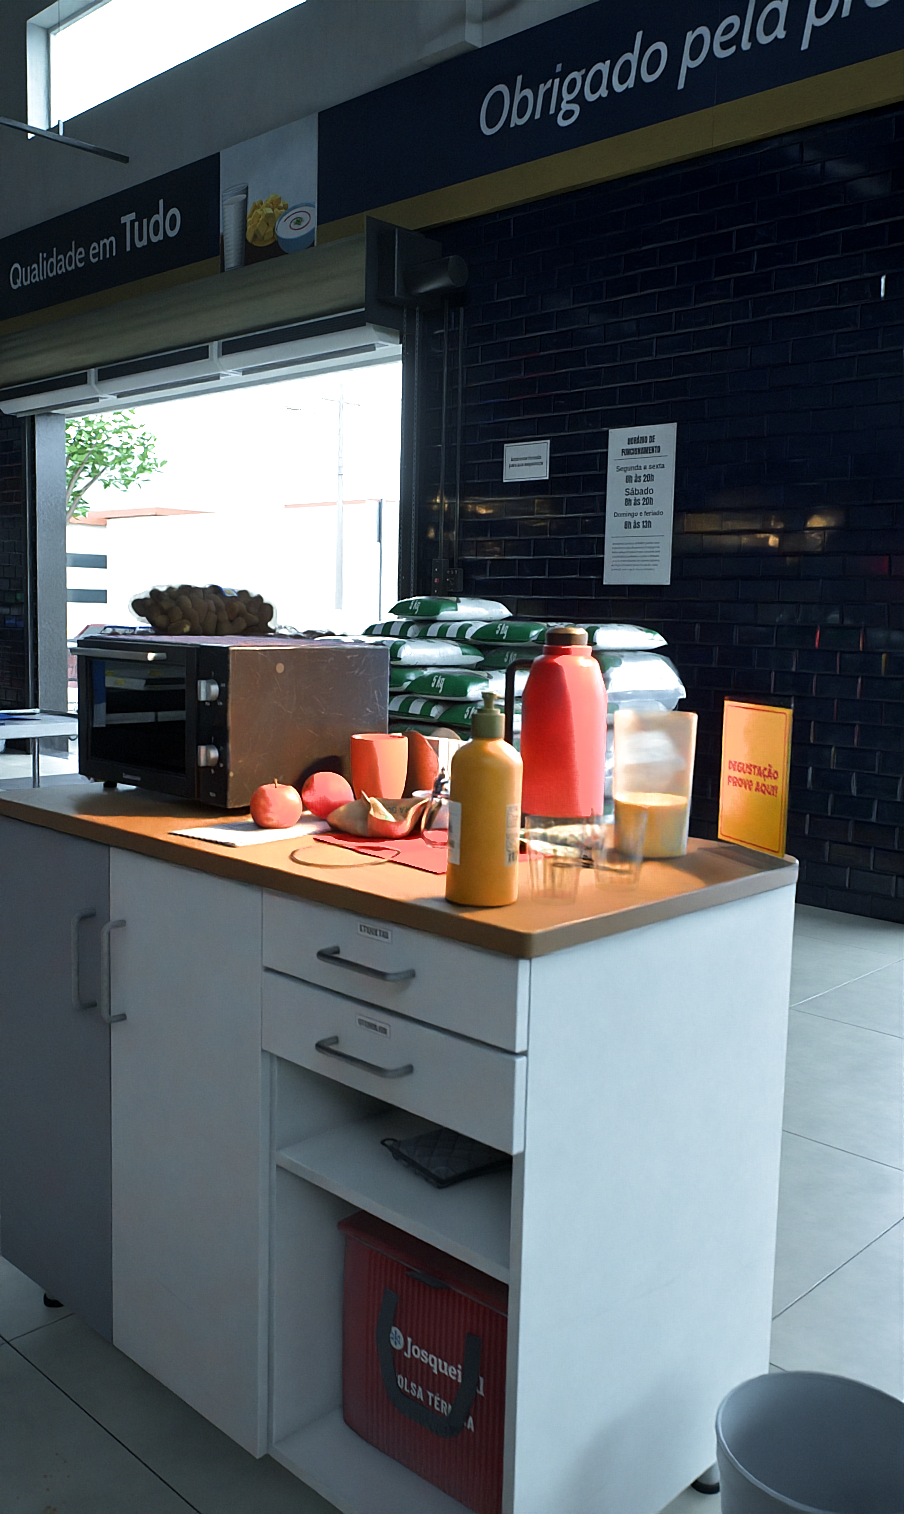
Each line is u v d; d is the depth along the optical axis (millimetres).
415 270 6341
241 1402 1662
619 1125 1426
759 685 5432
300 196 7241
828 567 5174
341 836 1728
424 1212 1452
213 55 7824
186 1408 1891
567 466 6088
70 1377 1959
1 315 9822
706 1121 1566
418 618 4528
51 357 8709
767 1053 1666
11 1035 2060
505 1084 1291
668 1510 1701
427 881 1469
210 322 7422
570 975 1331
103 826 1793
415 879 1478
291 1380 1664
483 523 6490
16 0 9455
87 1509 1675
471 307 6460
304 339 6917
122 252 8582
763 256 5290
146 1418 1865
